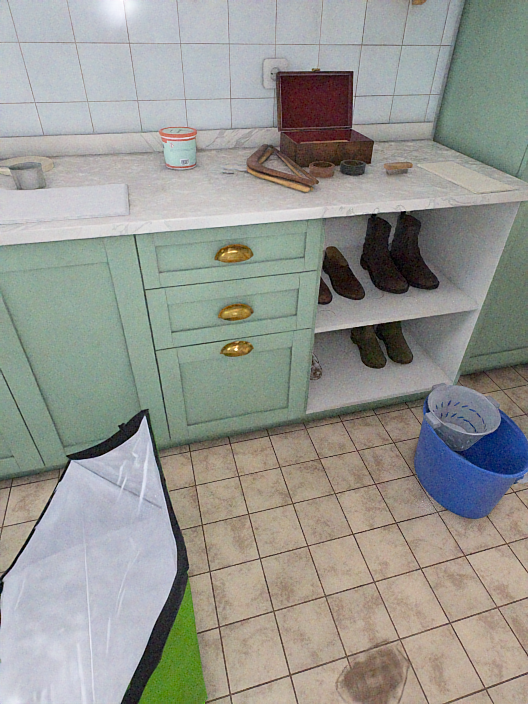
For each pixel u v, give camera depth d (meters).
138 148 1.463
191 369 1.356
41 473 1.530
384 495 1.491
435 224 1.734
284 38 1.404
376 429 1.724
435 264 1.771
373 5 1.415
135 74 1.357
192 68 1.387
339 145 1.367
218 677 1.078
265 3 1.337
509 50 1.340
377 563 1.308
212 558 1.309
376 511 1.443
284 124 1.476
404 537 1.374
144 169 1.327
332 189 1.220
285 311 1.319
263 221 1.092
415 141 1.684
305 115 1.482
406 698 1.054
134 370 1.291
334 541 1.359
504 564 1.314
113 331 1.203
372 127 1.629
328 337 1.997
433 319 1.840
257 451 1.626
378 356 1.817
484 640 1.154
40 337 1.156
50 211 1.025
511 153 1.389
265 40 1.394
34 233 0.966
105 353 1.239
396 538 1.371
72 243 1.026
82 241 1.029
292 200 1.144
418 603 1.223
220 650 1.123
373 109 1.611
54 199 1.094
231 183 1.241
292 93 1.447
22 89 1.305
